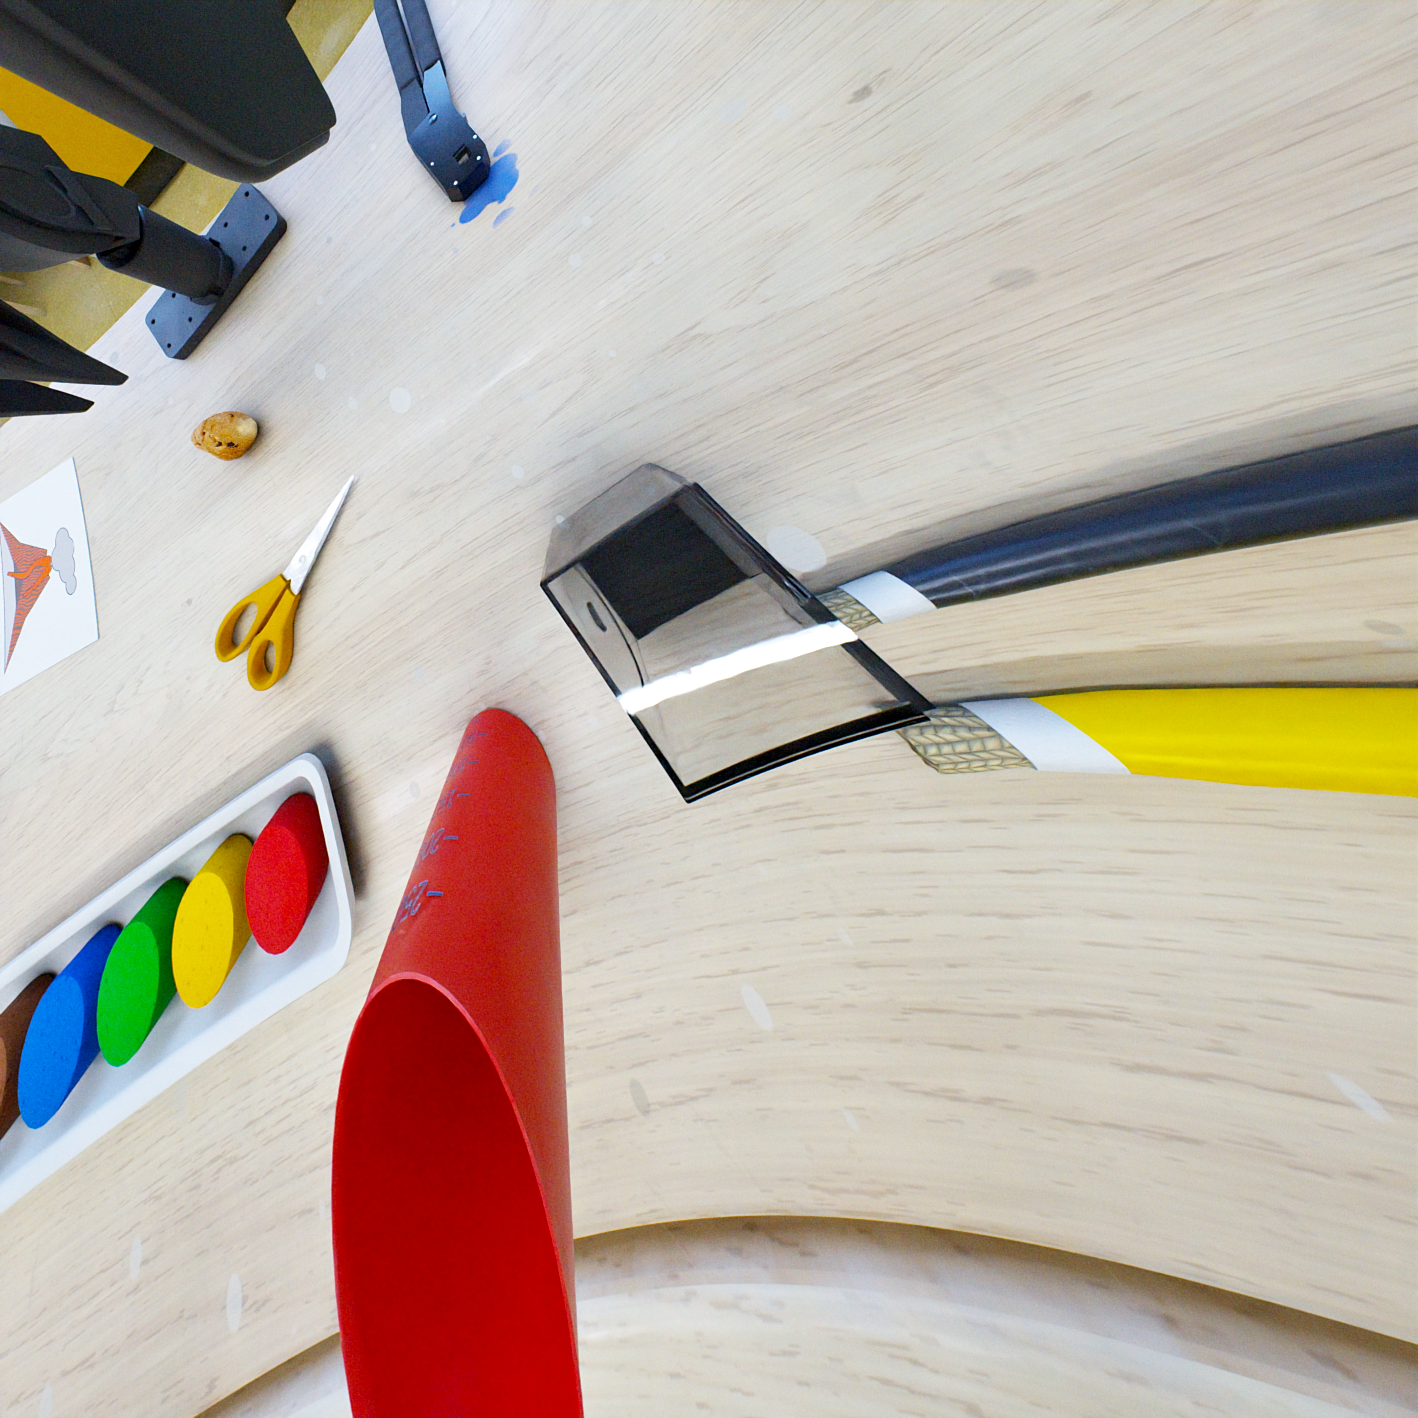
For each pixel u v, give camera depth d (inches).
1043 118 6.23
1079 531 5.38
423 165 10.10
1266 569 5.40
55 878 12.54
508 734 7.54
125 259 10.49
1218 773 5.05
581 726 7.57
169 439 13.43
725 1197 6.69
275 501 11.31
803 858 6.39
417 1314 4.97
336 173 11.57
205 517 12.36
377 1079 5.41
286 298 11.96
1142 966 5.56
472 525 8.81
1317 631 5.32
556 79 9.05
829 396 6.58
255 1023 8.96
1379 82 5.61
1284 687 5.35
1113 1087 5.64
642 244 7.93
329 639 10.06
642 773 7.15
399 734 9.03
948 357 6.19
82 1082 10.83
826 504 6.47
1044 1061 5.76
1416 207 5.44
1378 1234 5.29
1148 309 5.75
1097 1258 5.92
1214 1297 5.70
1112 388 5.75
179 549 12.63
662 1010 6.95
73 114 45.02
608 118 8.48
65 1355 10.39
